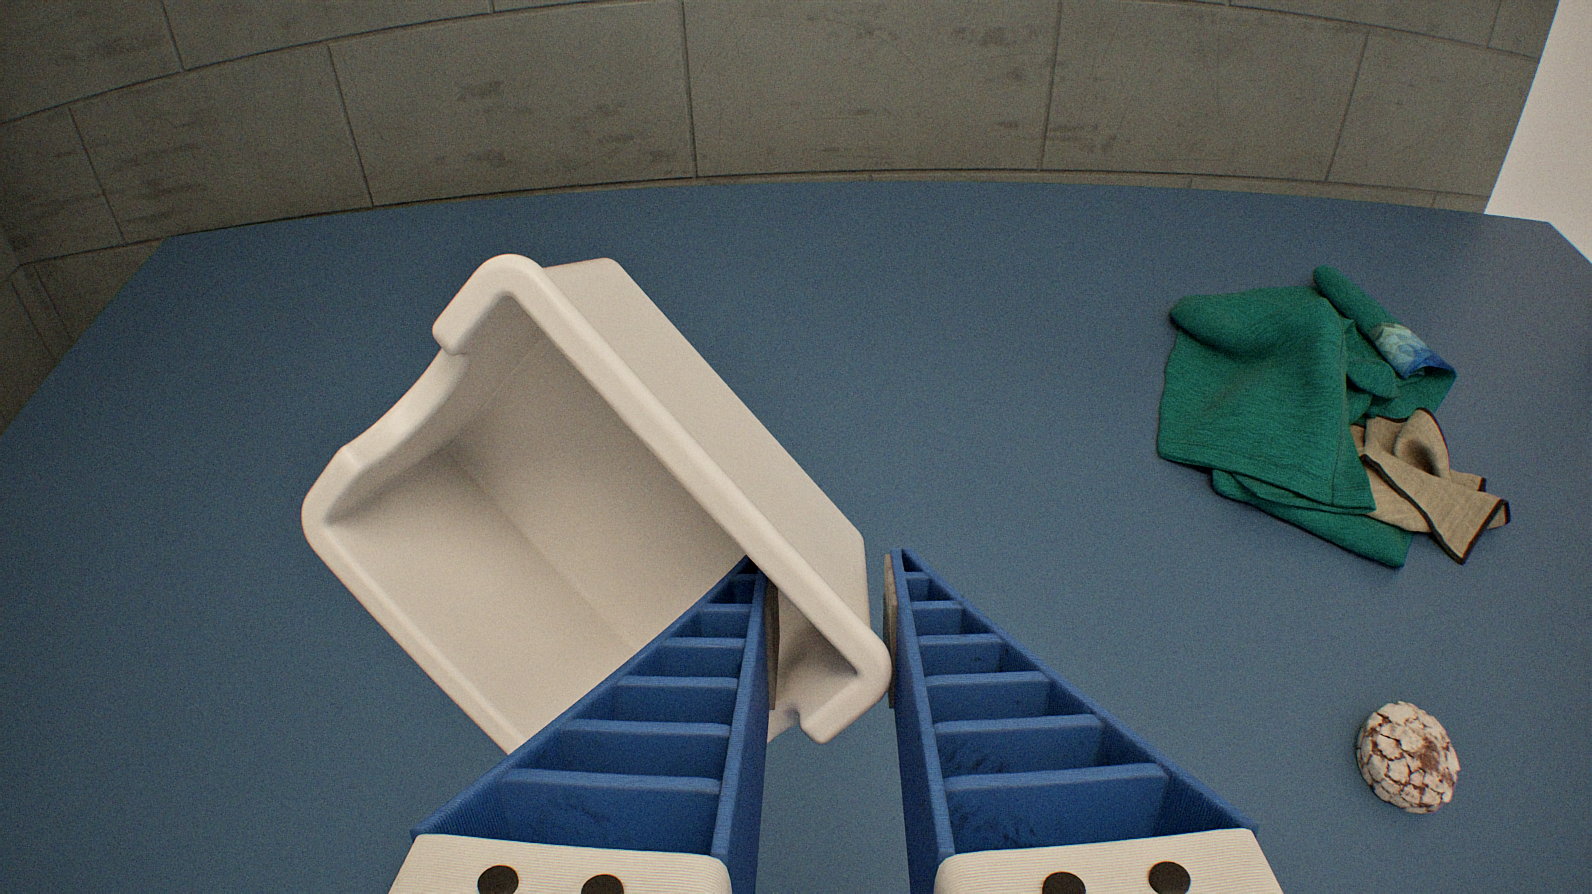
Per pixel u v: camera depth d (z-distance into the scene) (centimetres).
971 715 11.3
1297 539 53.0
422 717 45.7
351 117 95.9
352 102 94.6
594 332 11.8
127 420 65.9
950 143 102.2
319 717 45.4
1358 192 105.6
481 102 96.2
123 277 107.7
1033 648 48.3
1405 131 99.0
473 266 80.8
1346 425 56.4
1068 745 10.2
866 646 12.6
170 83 89.8
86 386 70.1
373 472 13.2
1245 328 62.8
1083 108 99.0
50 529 56.2
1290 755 41.9
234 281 82.2
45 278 106.2
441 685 13.4
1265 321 61.7
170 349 73.7
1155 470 58.3
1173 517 55.0
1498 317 72.1
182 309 79.0
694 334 71.1
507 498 17.6
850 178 105.2
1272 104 97.7
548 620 16.4
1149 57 94.4
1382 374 57.6
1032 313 72.2
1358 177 104.1
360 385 67.9
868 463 59.7
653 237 83.0
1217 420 58.7
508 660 14.6
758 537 12.3
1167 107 98.6
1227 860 7.6
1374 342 66.1
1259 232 82.9
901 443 61.1
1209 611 49.4
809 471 59.3
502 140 99.7
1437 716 42.3
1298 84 95.7
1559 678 42.7
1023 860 7.9
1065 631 49.0
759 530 12.3
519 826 9.7
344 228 88.8
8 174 94.0
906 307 73.1
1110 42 93.3
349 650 48.9
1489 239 84.0
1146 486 57.2
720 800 9.0
